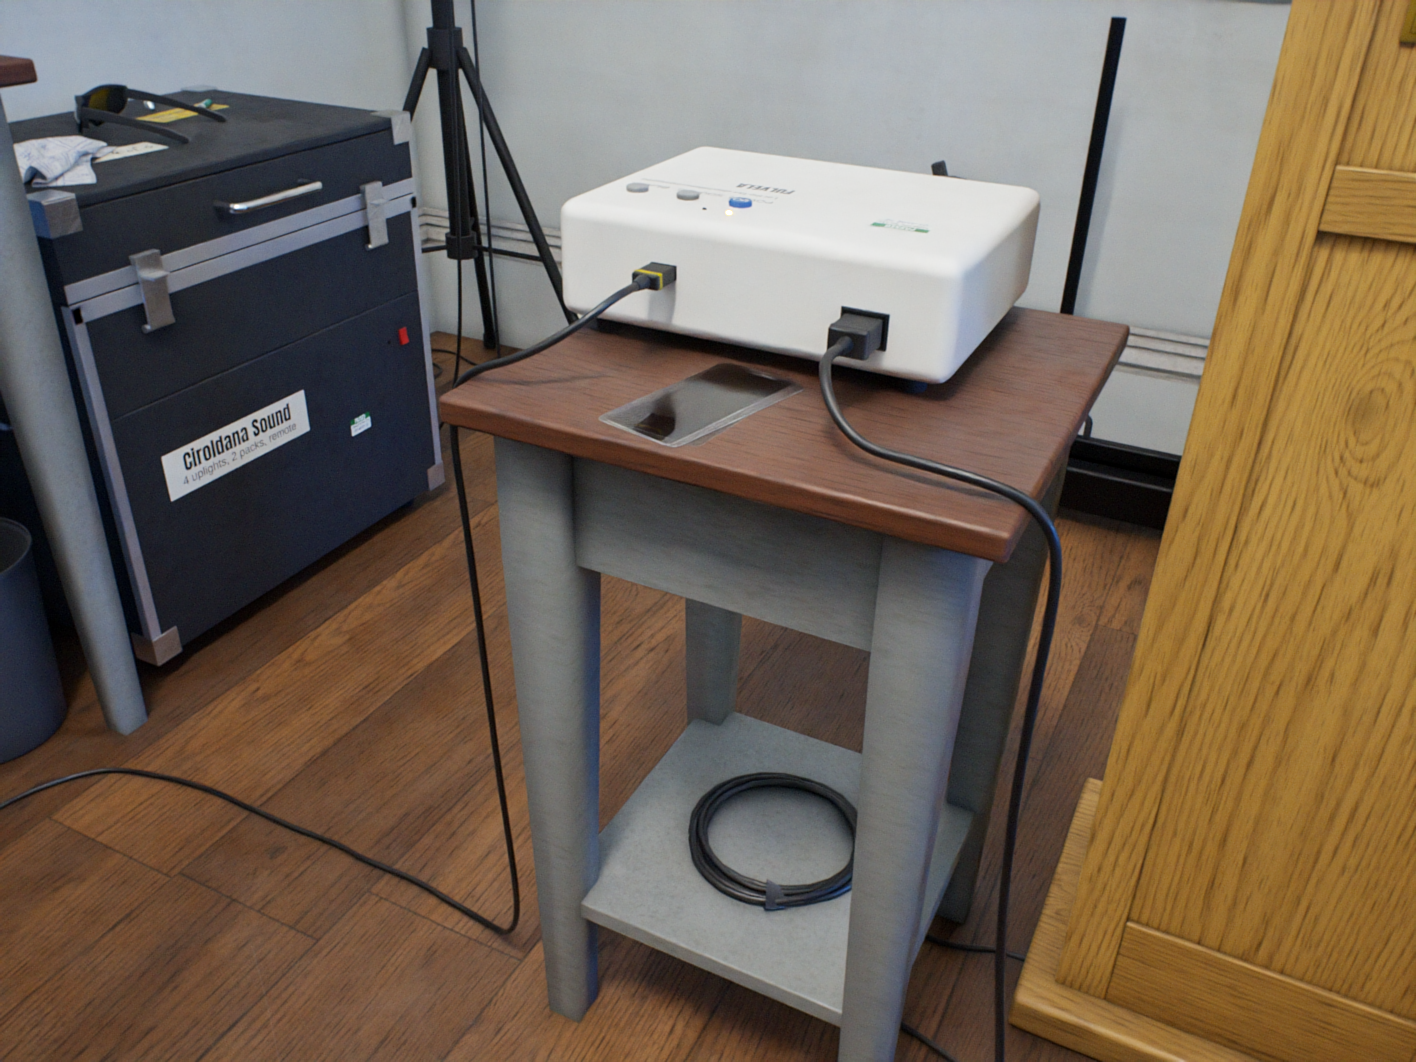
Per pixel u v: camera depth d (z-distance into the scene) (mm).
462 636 1625
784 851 1078
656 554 812
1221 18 1742
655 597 1720
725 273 814
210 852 1268
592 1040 1076
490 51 2323
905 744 765
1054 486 946
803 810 1125
